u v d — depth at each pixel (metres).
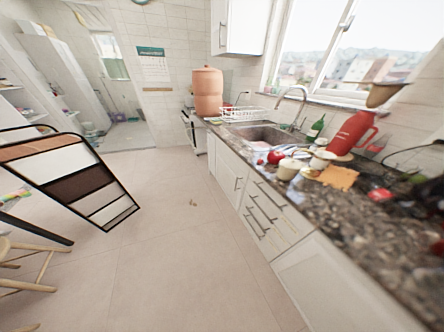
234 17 0.957
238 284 0.868
